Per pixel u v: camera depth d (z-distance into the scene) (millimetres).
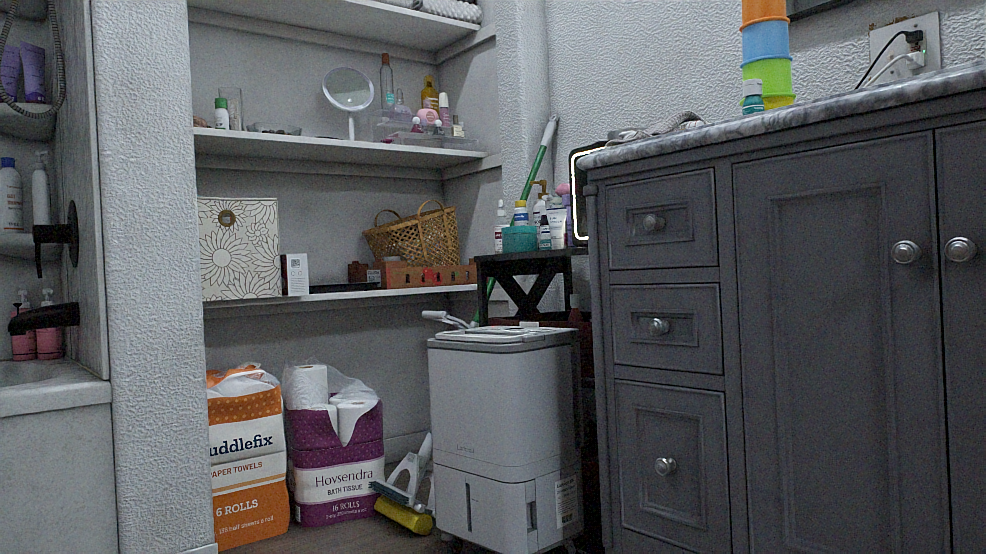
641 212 1209
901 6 1349
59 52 1696
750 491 1056
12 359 1925
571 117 2086
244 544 1709
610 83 1956
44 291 1901
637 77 1878
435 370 1537
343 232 2311
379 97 2408
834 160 935
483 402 1422
